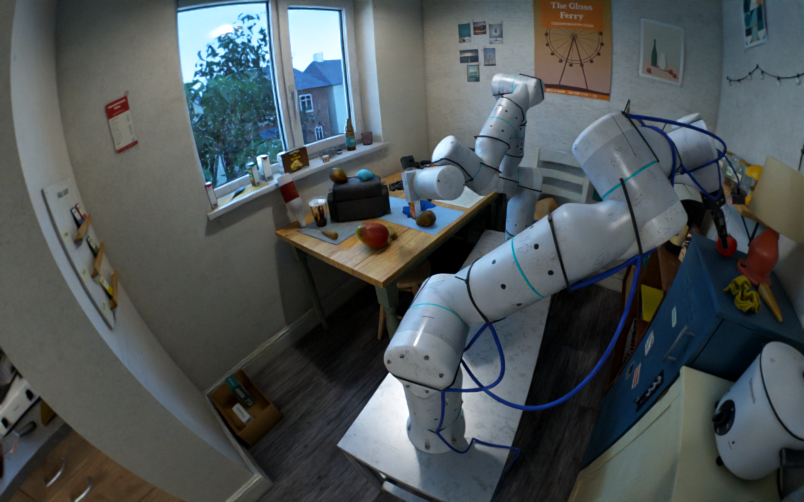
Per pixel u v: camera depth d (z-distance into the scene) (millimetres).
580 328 1674
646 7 907
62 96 296
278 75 1239
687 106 1080
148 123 686
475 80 1805
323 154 1543
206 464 648
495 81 897
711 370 427
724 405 305
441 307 476
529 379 793
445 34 1718
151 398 487
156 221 843
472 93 1875
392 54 1648
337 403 1339
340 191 1294
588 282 346
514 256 388
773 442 151
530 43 1457
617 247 321
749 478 179
